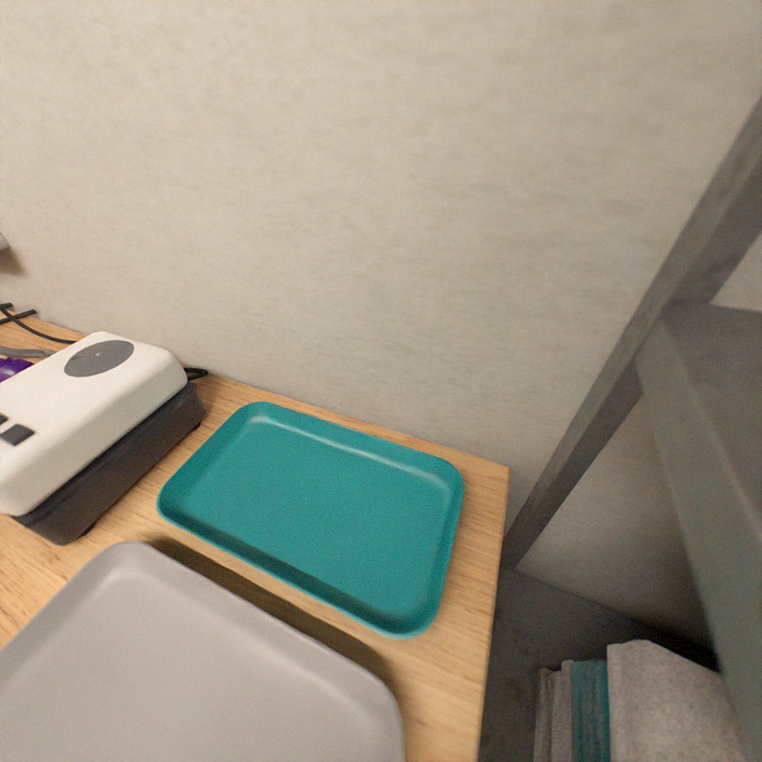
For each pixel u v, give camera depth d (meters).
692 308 0.187
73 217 0.385
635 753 0.217
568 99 0.166
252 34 0.202
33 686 0.216
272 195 0.265
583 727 0.274
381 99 0.197
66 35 0.250
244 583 0.261
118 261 0.403
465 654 0.224
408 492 0.313
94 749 0.194
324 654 0.209
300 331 0.351
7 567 0.275
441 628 0.235
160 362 0.318
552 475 0.296
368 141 0.213
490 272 0.234
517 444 0.327
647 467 0.283
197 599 0.249
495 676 0.393
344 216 0.252
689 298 0.194
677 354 0.157
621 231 0.190
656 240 0.186
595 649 0.409
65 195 0.366
